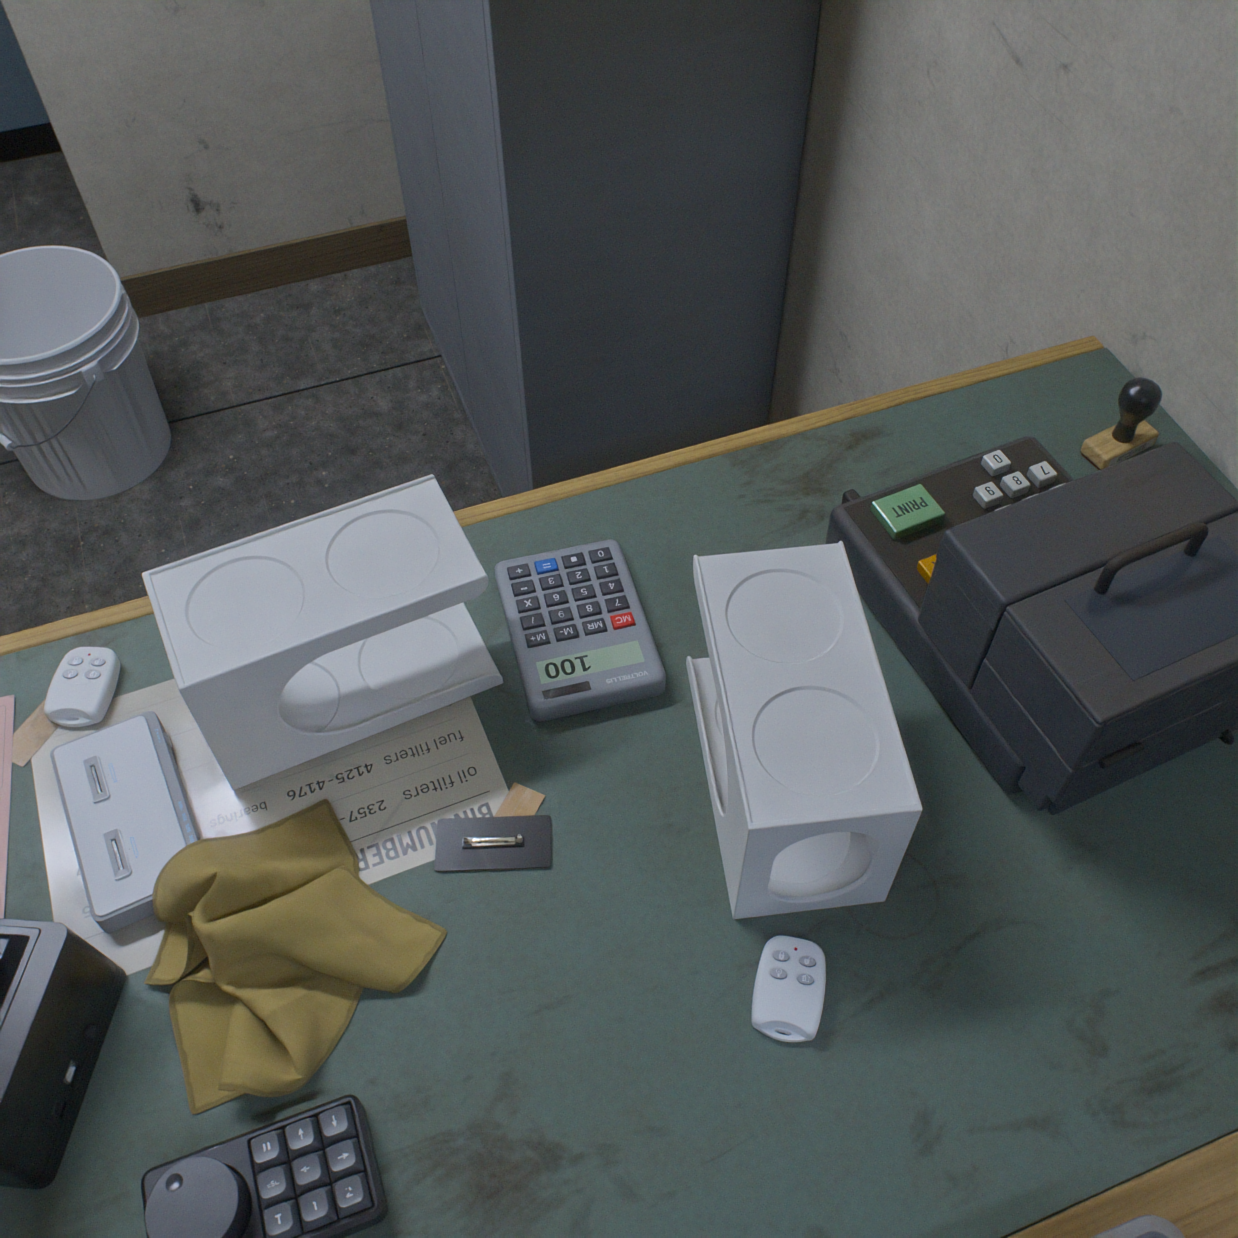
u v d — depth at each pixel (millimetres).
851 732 720
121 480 2250
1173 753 803
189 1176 646
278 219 2530
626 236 1574
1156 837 814
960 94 1222
